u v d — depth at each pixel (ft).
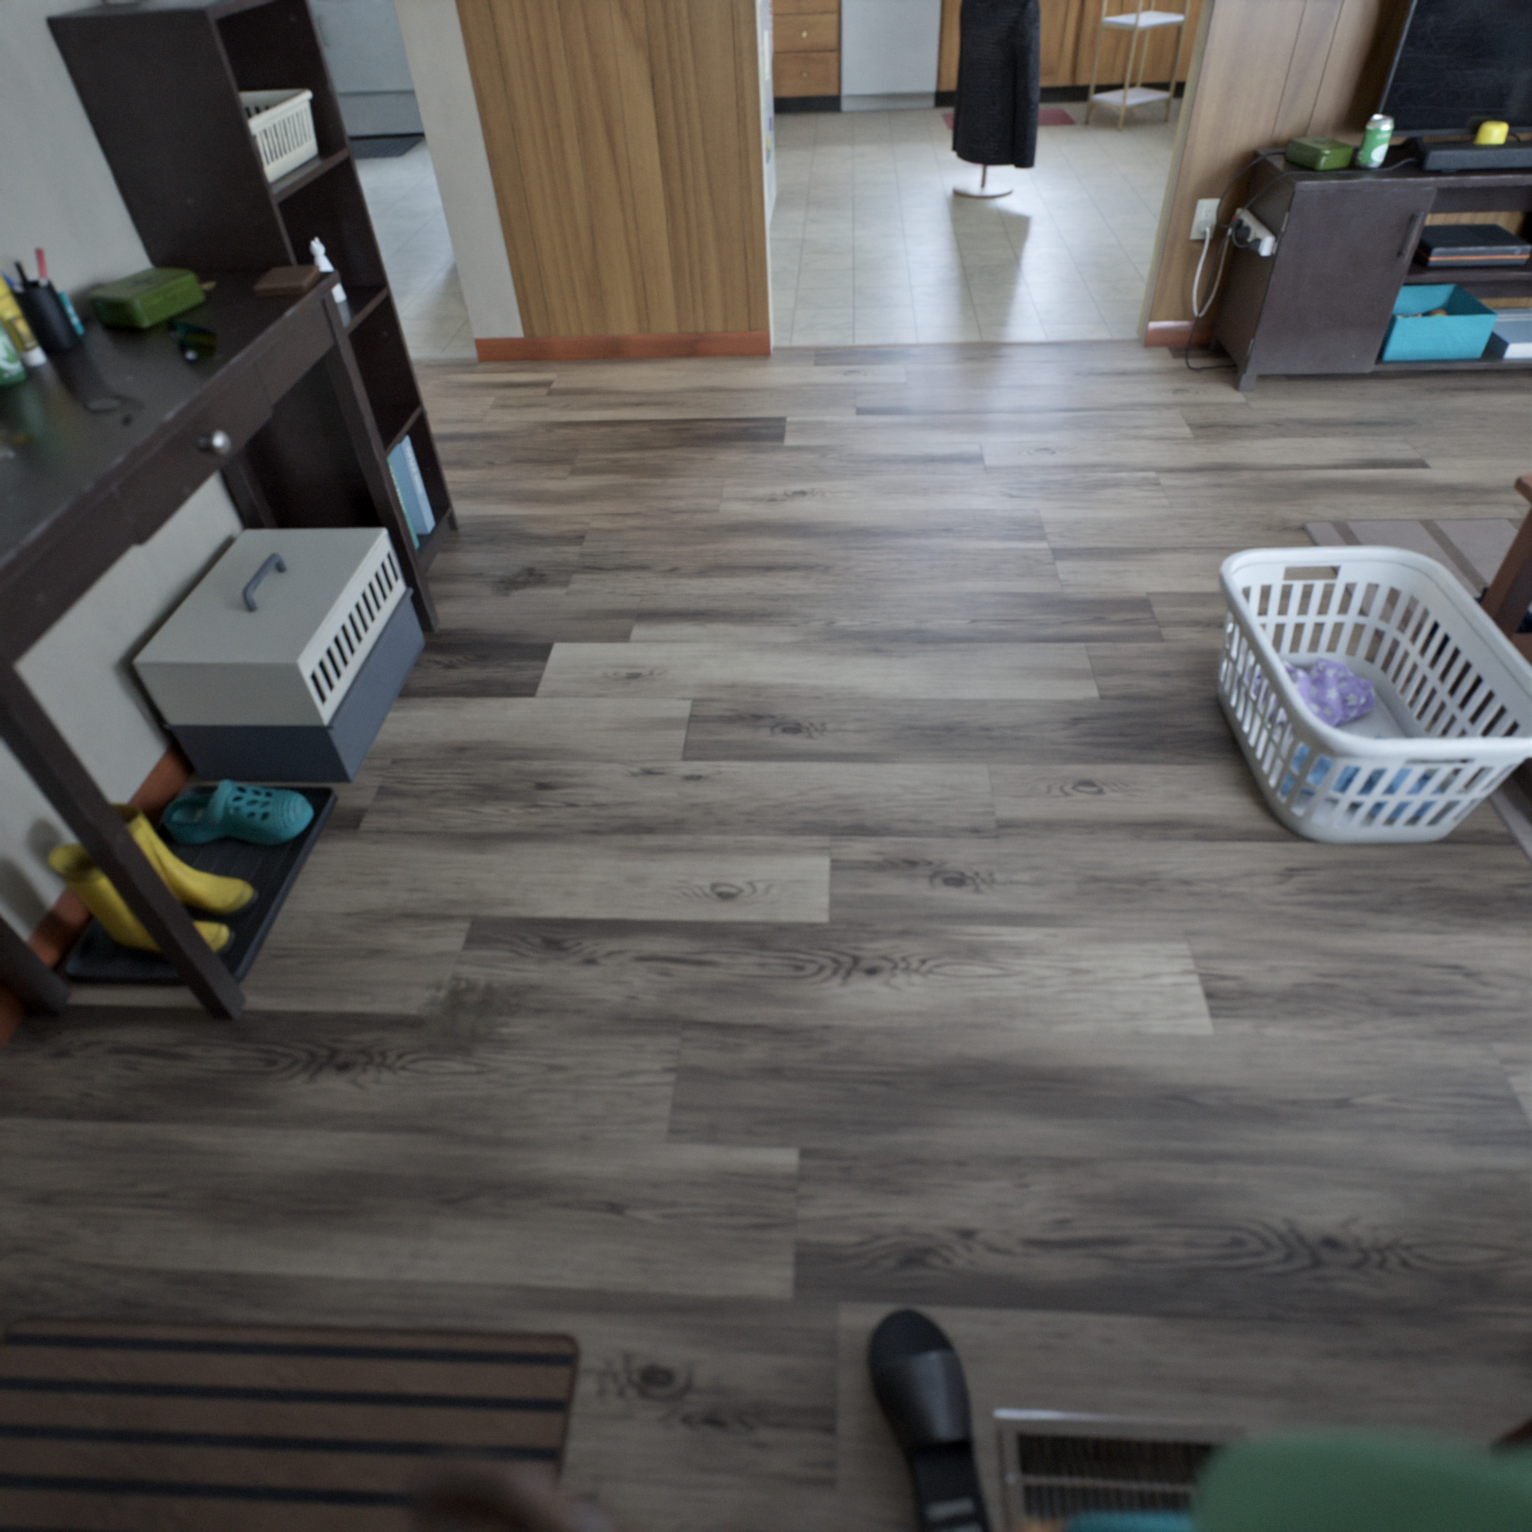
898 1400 3.747
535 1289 4.296
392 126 21.450
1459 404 10.034
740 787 6.489
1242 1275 4.207
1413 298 10.675
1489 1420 3.790
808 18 20.241
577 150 10.447
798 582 8.210
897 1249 4.350
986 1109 4.801
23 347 5.215
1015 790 6.355
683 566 8.469
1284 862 5.827
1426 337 10.081
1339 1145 4.593
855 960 5.464
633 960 5.531
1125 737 6.669
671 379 11.375
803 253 14.505
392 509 7.186
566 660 7.576
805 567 8.371
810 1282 4.267
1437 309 10.744
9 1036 5.338
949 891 5.784
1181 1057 4.953
